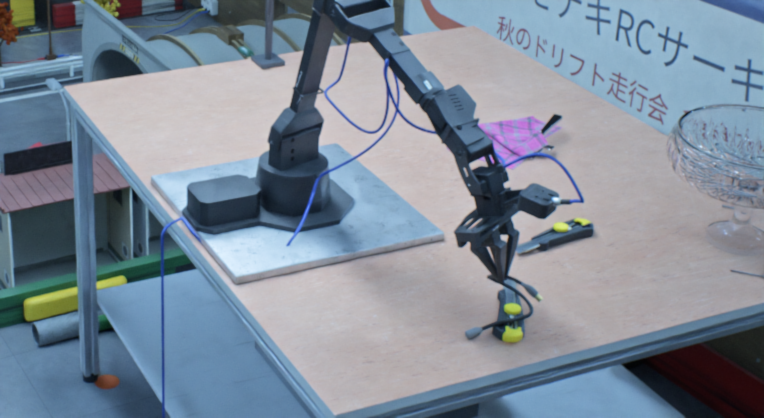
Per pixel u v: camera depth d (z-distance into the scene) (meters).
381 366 1.884
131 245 3.488
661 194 2.389
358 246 2.171
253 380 2.734
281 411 2.638
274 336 1.951
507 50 3.055
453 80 2.882
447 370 1.876
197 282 3.091
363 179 2.398
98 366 3.098
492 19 3.710
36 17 5.442
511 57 3.014
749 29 2.910
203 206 2.196
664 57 3.133
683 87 3.096
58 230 3.571
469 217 1.948
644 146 2.578
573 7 3.394
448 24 3.895
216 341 2.865
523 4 3.583
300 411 2.639
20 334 3.295
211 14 5.398
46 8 5.564
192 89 2.819
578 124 2.672
